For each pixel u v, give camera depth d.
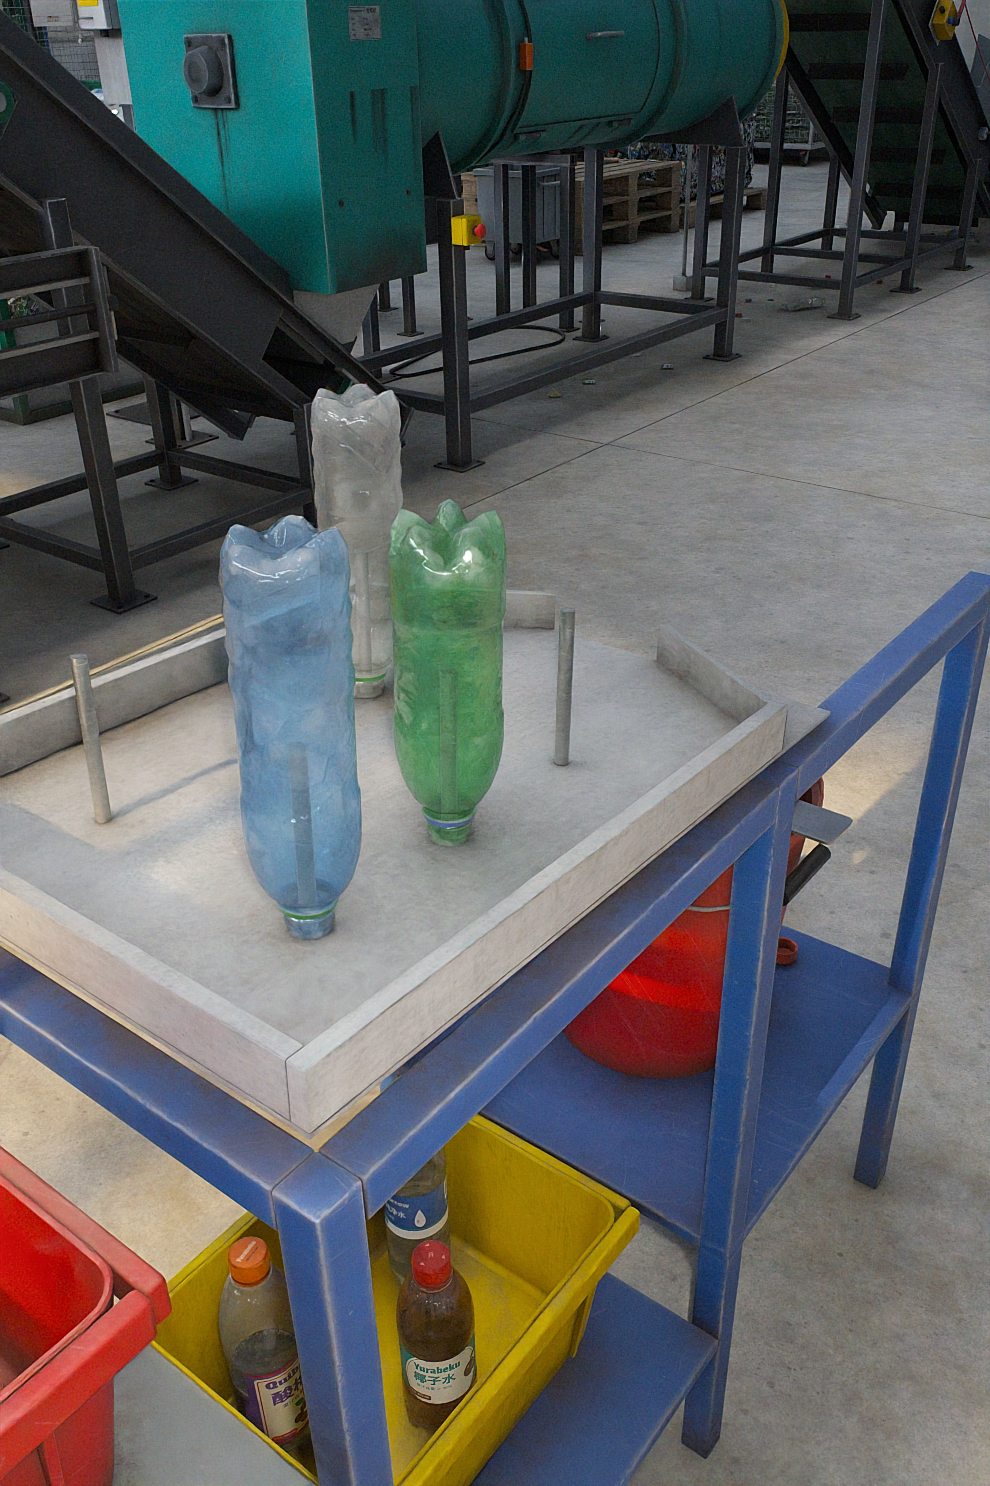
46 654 2.926
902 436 4.247
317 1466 0.682
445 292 3.796
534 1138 1.225
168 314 3.191
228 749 0.867
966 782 2.354
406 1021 0.587
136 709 0.906
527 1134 1.229
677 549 3.404
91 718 0.747
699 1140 1.218
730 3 4.626
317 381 3.623
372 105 3.304
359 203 3.369
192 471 4.095
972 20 10.931
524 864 0.743
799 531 3.500
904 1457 1.263
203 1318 1.072
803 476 3.909
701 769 0.773
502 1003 0.678
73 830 0.772
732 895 0.930
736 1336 1.383
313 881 0.670
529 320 5.190
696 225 6.131
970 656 1.185
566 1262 1.168
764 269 6.782
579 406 4.663
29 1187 0.617
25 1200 0.609
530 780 0.832
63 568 3.388
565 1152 1.209
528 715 0.918
